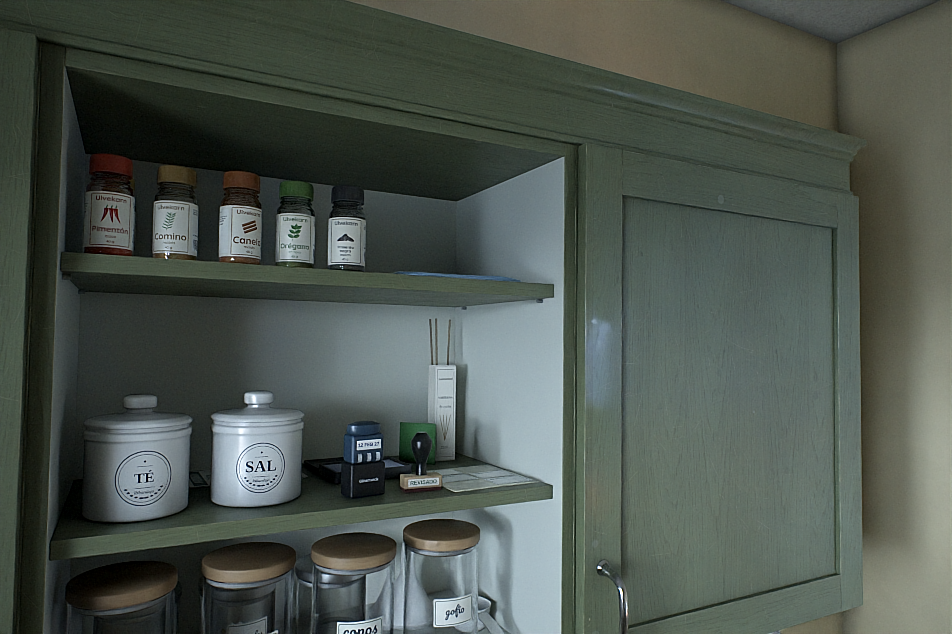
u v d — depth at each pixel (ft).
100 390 2.833
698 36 4.731
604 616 2.726
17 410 1.788
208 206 3.064
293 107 2.240
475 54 2.543
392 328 3.484
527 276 3.010
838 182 3.674
